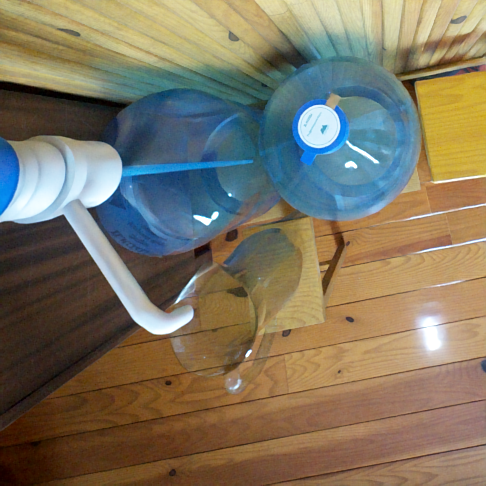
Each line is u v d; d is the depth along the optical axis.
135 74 0.506
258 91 0.763
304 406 0.739
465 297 0.769
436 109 0.571
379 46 0.606
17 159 0.255
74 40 0.371
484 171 0.543
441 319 0.762
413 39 0.618
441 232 0.803
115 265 0.278
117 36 0.380
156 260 0.631
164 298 0.632
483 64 0.881
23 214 0.275
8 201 0.246
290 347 0.766
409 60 0.752
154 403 0.756
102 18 0.340
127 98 0.615
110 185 0.343
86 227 0.290
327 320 0.774
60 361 0.430
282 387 0.749
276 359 0.762
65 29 0.344
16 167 0.251
